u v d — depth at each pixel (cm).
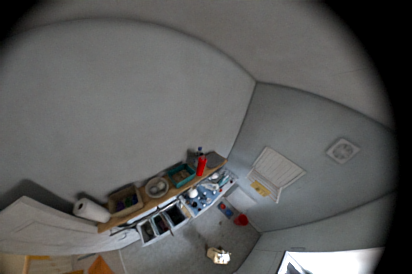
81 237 35.2
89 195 40.3
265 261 59.5
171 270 96.2
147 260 106.7
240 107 74.5
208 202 110.9
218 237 136.8
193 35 17.1
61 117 15.0
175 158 69.1
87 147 27.6
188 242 134.4
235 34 12.5
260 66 28.9
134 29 10.0
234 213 170.3
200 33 15.6
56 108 12.4
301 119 39.8
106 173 41.0
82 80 13.3
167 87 31.9
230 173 154.4
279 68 21.6
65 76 9.2
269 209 101.4
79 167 29.0
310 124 34.1
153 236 109.2
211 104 52.4
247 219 137.4
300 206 56.4
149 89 28.8
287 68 17.8
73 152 24.1
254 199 123.7
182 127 53.1
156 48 17.9
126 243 109.6
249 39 12.6
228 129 89.1
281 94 45.4
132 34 11.1
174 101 38.6
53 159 18.7
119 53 14.0
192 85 36.7
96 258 89.0
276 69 24.0
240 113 82.3
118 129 32.5
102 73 15.7
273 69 25.5
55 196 24.3
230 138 108.1
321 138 28.7
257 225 130.3
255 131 90.1
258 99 67.9
